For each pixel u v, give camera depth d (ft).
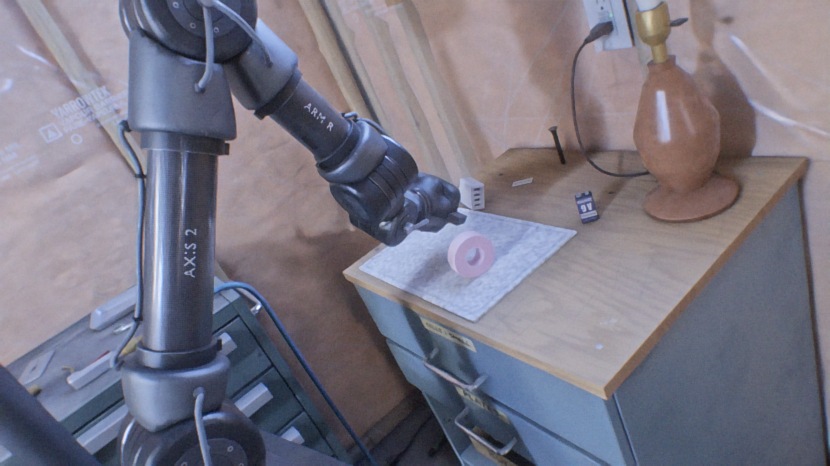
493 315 2.505
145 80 1.643
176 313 1.766
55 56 3.986
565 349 2.144
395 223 2.396
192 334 1.801
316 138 2.034
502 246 2.957
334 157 2.080
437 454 5.733
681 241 2.420
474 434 3.022
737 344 2.539
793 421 3.098
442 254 3.142
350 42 5.119
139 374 1.721
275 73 1.835
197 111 1.673
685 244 2.392
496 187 3.655
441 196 2.841
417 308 2.845
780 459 3.073
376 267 3.334
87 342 3.770
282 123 1.994
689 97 2.318
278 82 1.847
